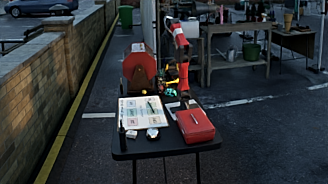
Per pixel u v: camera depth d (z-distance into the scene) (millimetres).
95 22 5580
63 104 2678
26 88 1750
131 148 1122
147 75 1842
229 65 3646
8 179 1370
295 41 4457
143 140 1196
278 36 5070
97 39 5763
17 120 1543
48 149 1939
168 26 1632
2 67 1530
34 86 1911
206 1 16902
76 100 2941
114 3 11274
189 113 1348
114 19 10583
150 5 3407
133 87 1802
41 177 1598
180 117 1305
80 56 3834
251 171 1732
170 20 1608
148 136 1203
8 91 1467
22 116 1624
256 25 3601
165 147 1137
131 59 1811
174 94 1740
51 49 2451
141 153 1090
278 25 4050
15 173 1449
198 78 3702
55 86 2468
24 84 1723
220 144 1172
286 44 4763
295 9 9947
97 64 4477
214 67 3583
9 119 1439
